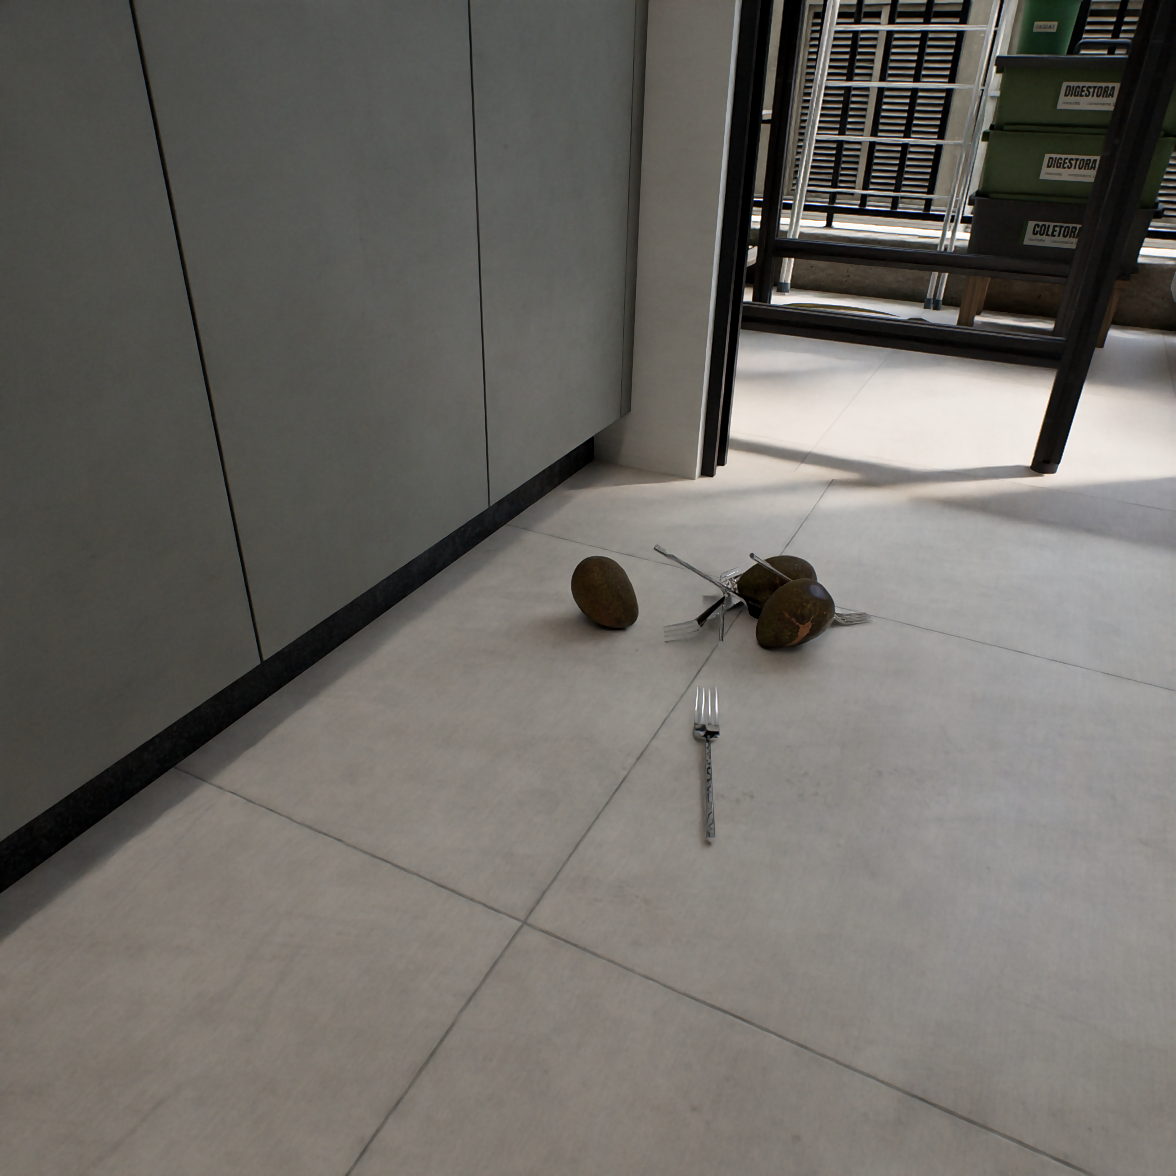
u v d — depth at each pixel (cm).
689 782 86.1
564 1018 64.4
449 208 93.3
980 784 86.5
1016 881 76.2
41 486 61.0
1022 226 223.3
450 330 98.6
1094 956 69.8
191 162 65.2
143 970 67.3
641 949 69.6
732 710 96.0
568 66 107.1
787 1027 64.1
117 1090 59.4
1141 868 77.6
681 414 146.0
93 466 64.1
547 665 102.7
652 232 134.9
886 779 86.9
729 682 100.4
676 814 82.4
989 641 108.6
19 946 68.9
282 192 73.3
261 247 72.7
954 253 218.3
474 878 75.5
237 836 79.1
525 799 83.7
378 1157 56.0
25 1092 59.2
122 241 61.9
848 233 275.3
